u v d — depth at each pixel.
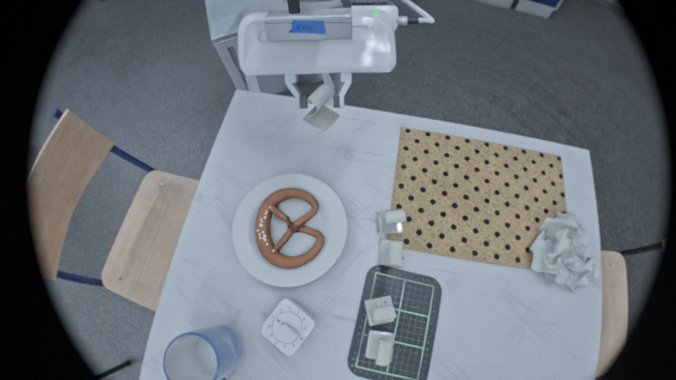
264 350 0.426
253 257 0.463
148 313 1.089
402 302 0.454
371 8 0.333
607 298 0.716
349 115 0.586
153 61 1.583
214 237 0.490
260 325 0.440
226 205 0.512
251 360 0.420
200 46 1.624
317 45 0.339
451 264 0.480
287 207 0.506
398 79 1.546
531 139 0.575
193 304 0.448
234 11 0.756
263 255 0.456
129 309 1.090
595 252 0.488
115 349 1.023
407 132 0.570
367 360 0.422
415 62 1.594
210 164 0.541
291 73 0.354
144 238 0.762
